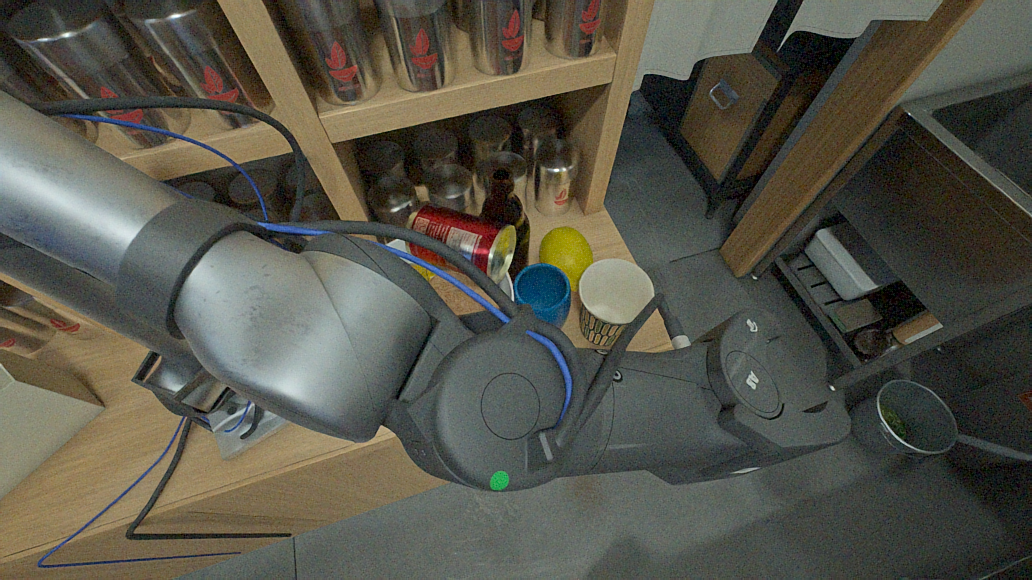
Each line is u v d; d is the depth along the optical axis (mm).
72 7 329
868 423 1147
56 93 375
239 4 326
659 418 210
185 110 415
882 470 1176
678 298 1444
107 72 343
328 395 146
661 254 1533
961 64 858
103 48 333
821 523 1115
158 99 270
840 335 1202
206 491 507
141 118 378
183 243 142
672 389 219
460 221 489
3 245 229
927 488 1153
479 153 662
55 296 278
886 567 1066
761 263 1414
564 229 611
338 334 152
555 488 1160
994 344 1228
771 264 1385
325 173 478
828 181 1103
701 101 1479
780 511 1129
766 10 626
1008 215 776
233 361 142
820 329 1385
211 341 144
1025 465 1180
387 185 603
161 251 140
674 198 1661
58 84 403
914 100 913
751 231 1349
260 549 1095
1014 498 1140
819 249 1279
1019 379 979
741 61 1267
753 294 1450
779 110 1268
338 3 356
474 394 166
